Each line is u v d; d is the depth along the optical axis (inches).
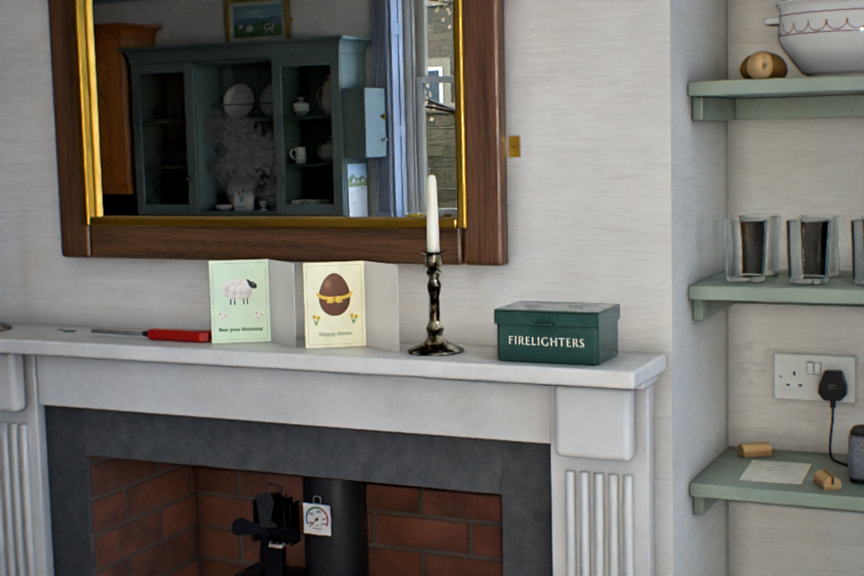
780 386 100.95
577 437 88.39
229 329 97.39
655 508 89.81
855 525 100.10
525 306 87.07
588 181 89.25
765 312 101.13
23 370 108.95
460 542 112.11
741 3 99.37
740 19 99.53
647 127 87.21
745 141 100.35
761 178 100.17
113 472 111.95
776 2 98.33
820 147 98.17
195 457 104.32
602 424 87.57
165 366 103.76
